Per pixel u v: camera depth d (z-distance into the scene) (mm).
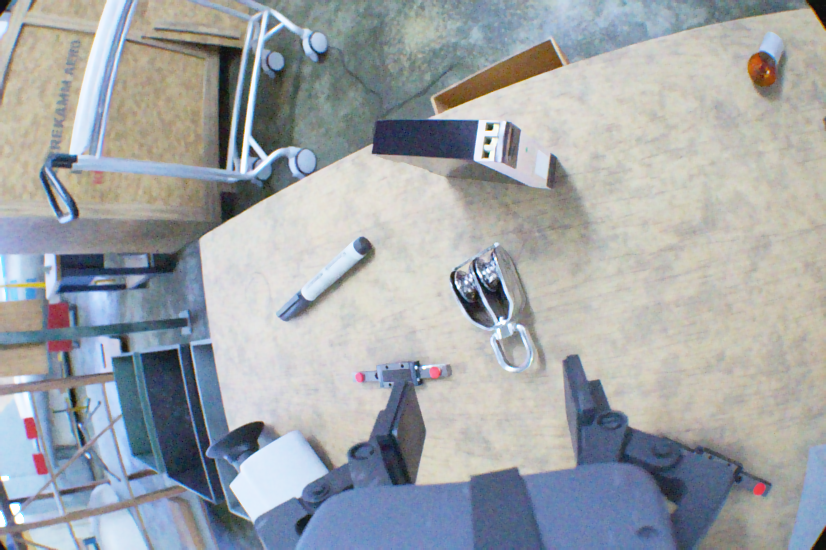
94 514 1614
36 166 1156
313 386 426
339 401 405
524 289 296
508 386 304
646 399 245
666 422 236
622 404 255
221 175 1418
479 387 318
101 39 1037
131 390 1730
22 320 1525
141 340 2947
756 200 197
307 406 433
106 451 2066
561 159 276
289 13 1776
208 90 1904
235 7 1940
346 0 1551
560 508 89
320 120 1635
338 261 375
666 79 226
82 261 1989
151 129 1640
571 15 1035
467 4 1232
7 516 1182
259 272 472
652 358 243
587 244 268
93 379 1865
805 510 149
